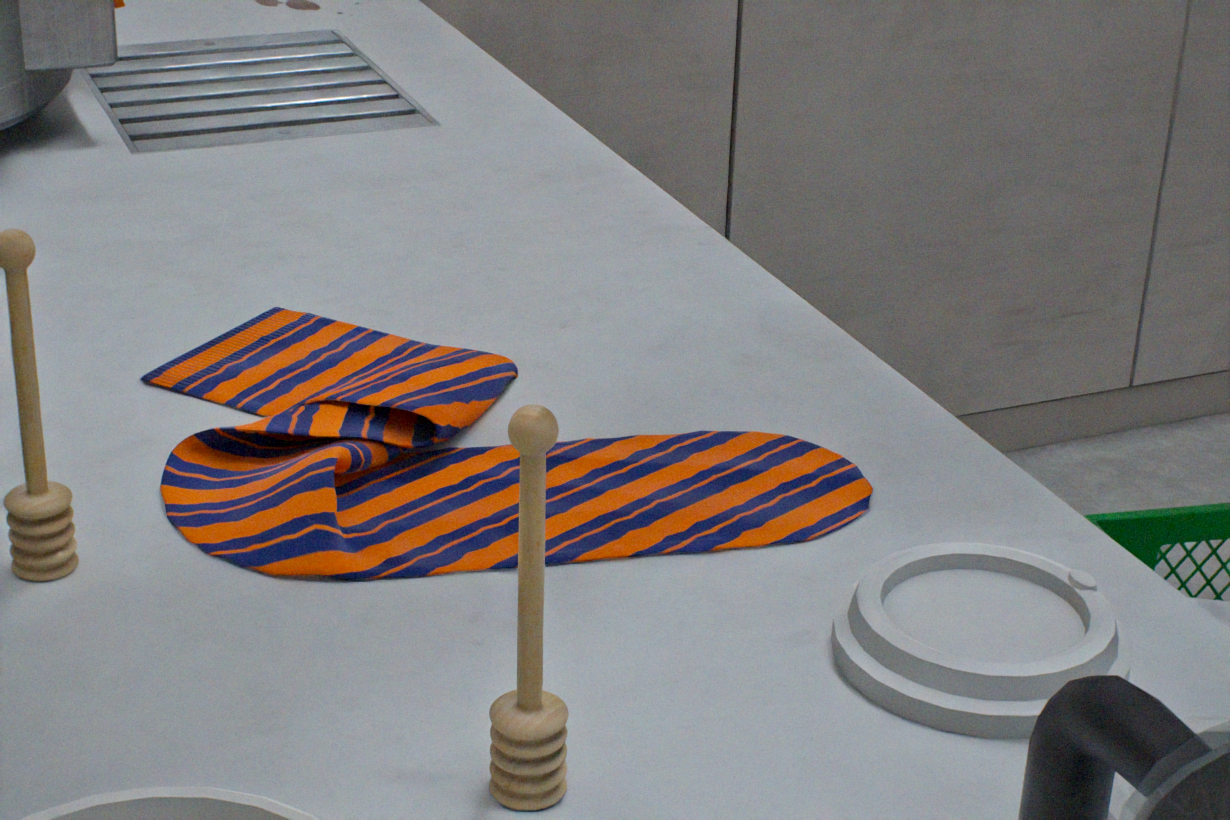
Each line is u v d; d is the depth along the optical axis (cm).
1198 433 285.5
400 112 106.0
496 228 90.2
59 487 61.3
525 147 100.8
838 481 68.4
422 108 106.2
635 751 54.2
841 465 69.5
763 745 54.6
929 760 54.2
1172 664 58.9
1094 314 273.7
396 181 95.5
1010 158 257.2
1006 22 248.3
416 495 66.6
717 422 72.8
